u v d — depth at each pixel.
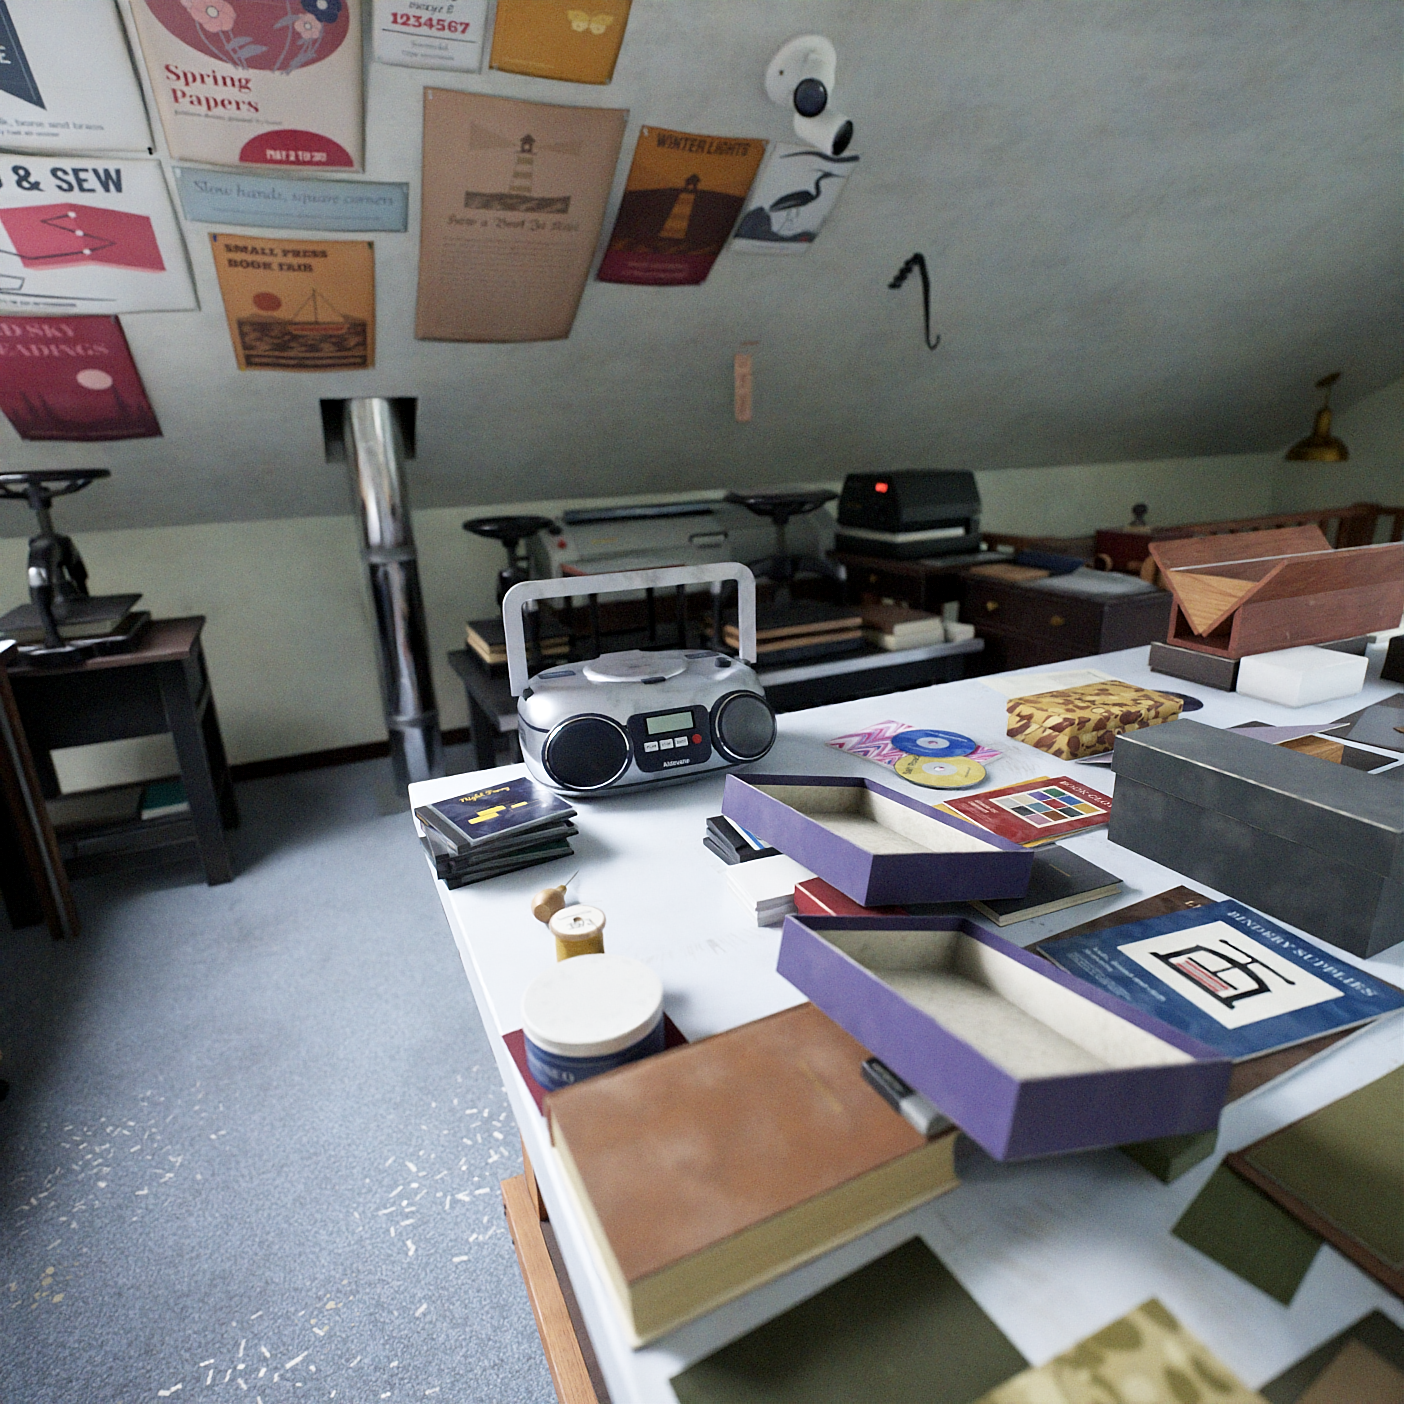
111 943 2.308
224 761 2.900
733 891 0.853
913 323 3.072
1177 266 3.169
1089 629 2.532
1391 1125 0.554
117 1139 1.651
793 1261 0.478
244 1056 1.863
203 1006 2.034
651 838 0.991
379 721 3.552
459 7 1.662
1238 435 4.990
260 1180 1.548
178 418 2.546
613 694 1.093
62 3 1.486
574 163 2.050
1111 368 3.792
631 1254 0.439
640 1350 0.439
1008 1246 0.487
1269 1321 0.442
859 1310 0.454
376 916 2.392
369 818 3.015
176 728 2.426
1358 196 3.051
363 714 3.518
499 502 3.500
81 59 1.571
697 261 2.480
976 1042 0.585
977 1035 0.597
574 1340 1.117
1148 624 2.570
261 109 1.736
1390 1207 0.498
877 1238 0.495
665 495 3.810
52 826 2.466
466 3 1.658
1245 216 2.987
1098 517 4.956
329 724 3.472
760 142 2.154
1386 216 3.220
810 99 1.843
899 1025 0.525
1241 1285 0.461
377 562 2.883
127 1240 1.440
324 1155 1.597
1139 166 2.605
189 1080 1.798
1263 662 1.367
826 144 1.960
